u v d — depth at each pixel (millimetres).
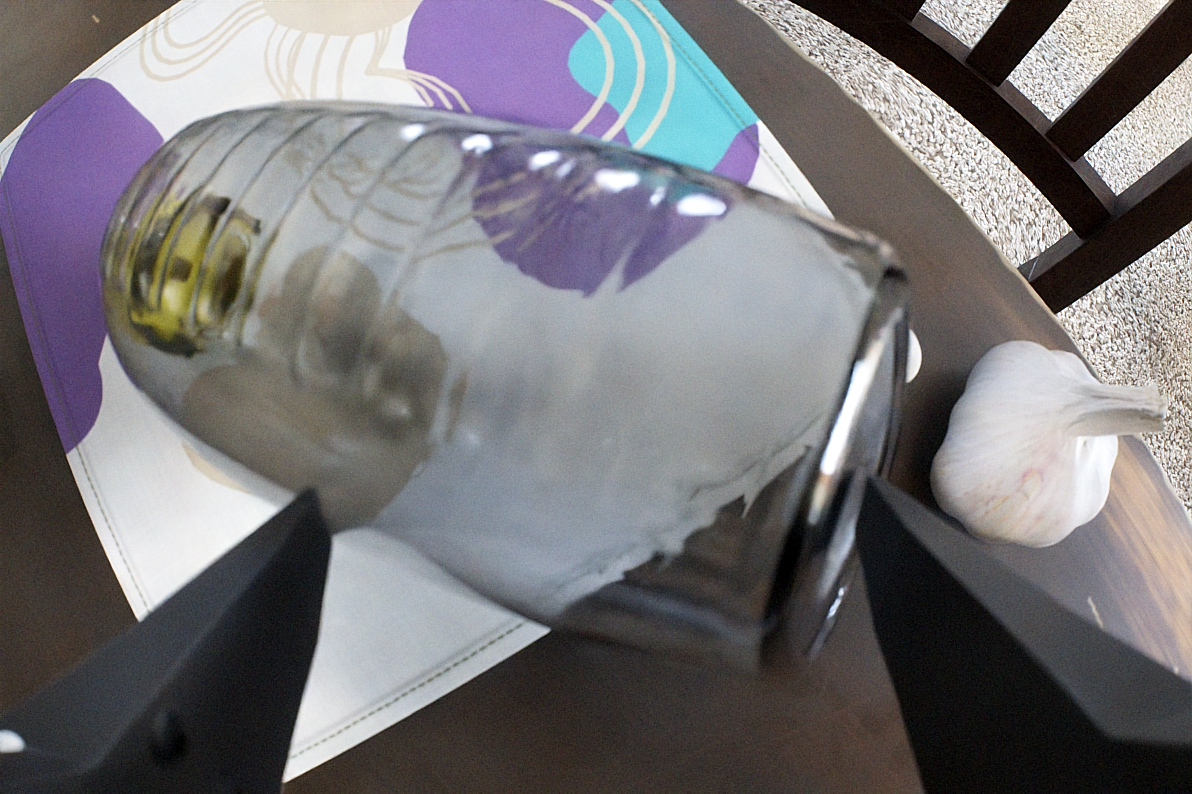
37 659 184
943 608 79
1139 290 1201
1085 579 199
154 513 191
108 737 52
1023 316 213
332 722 184
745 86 222
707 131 215
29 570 189
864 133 221
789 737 190
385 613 189
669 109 216
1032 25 371
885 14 442
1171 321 1194
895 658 91
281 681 85
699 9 227
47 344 198
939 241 215
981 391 178
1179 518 203
